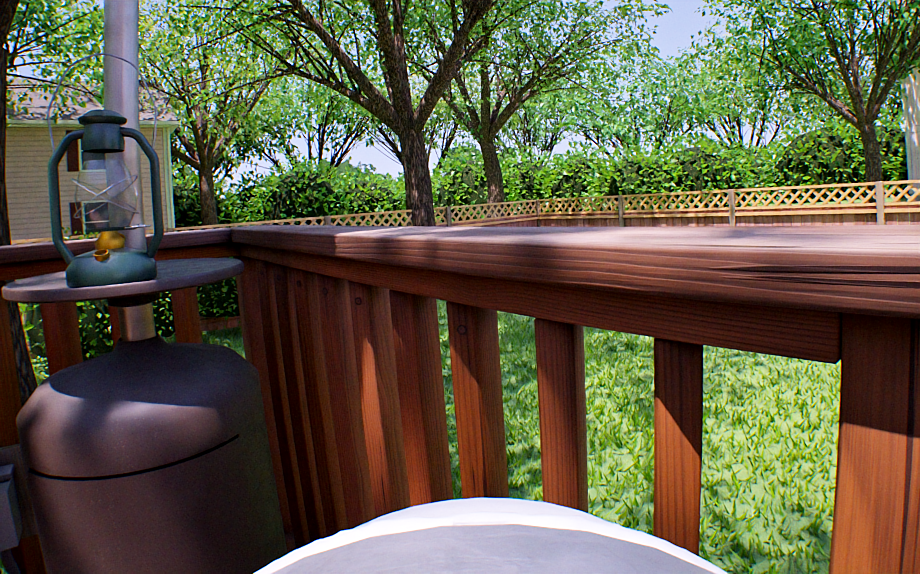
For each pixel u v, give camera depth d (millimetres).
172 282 698
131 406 664
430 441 692
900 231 292
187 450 687
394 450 813
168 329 5488
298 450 1110
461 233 590
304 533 1214
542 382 477
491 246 476
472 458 584
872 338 257
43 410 647
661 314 368
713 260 310
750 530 2063
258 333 1336
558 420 473
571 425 469
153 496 646
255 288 1338
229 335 6121
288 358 1104
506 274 462
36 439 621
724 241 327
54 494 613
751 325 314
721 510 2206
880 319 254
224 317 6028
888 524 248
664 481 376
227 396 769
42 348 4627
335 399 898
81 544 612
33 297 616
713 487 2382
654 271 344
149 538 638
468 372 581
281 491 1343
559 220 10220
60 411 641
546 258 423
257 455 817
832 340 275
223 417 746
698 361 365
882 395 253
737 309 322
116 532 621
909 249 227
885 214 5789
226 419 751
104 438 625
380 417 786
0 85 3179
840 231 322
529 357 5031
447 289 576
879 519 252
